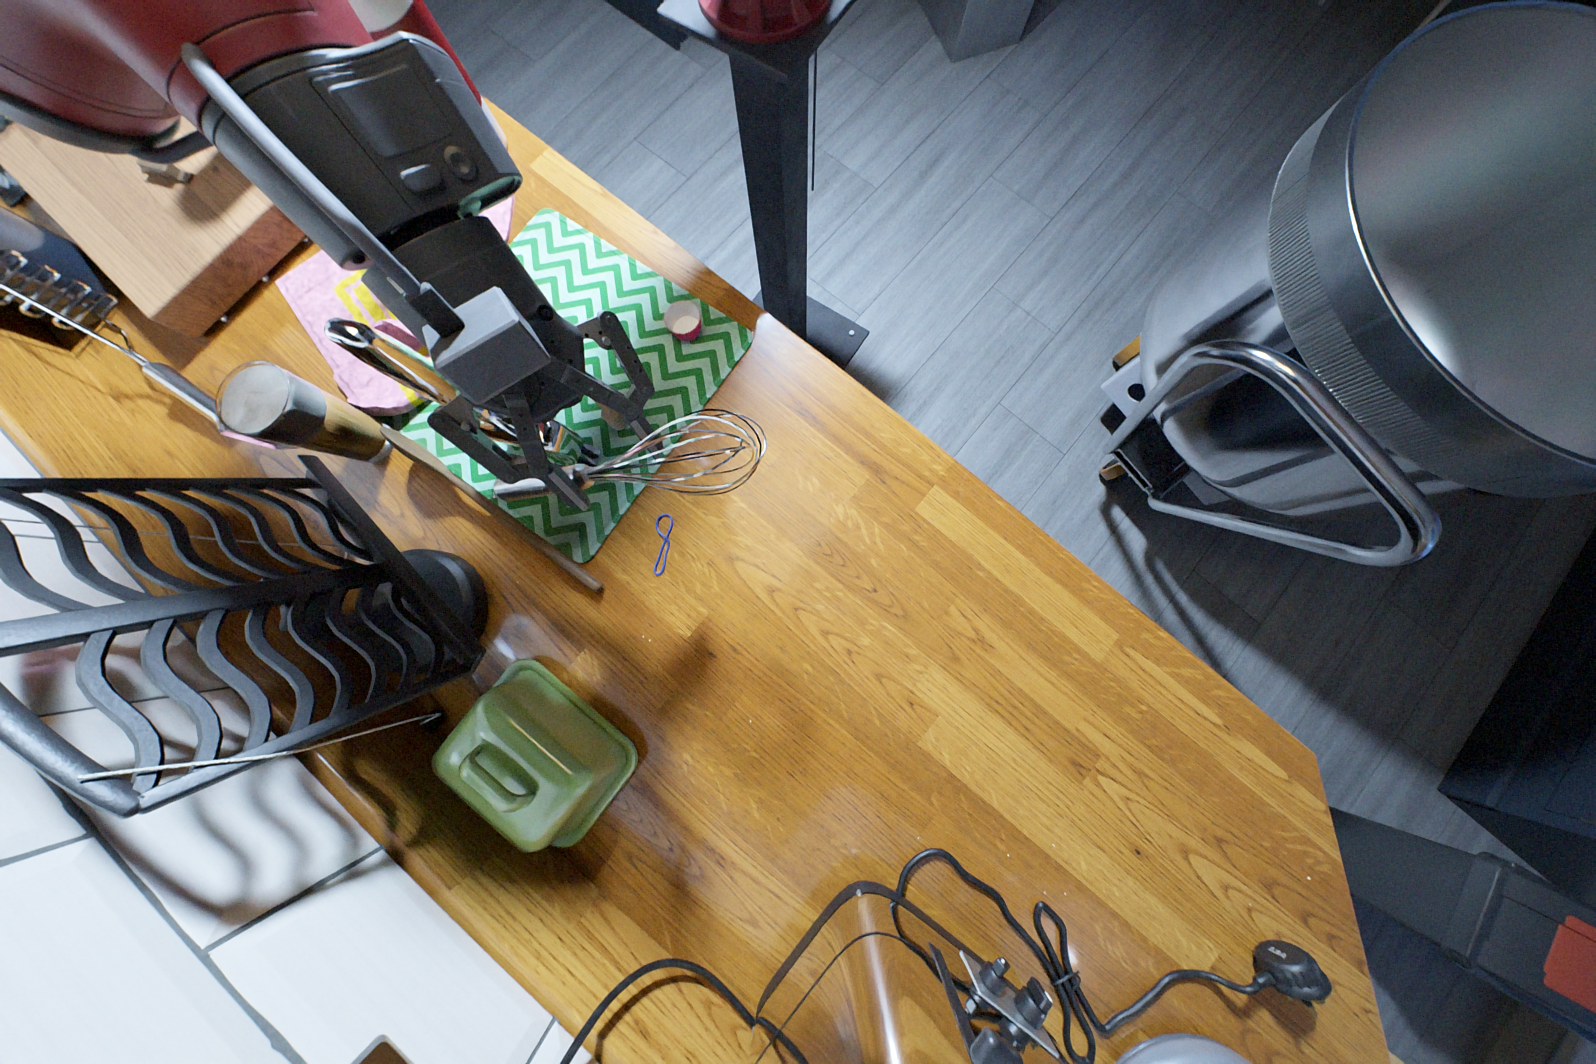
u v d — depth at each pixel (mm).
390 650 398
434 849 329
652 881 406
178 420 459
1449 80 689
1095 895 404
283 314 473
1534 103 690
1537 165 738
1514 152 743
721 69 1561
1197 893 404
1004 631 432
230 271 448
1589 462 513
